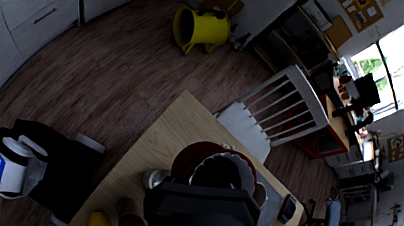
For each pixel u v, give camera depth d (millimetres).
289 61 2261
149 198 148
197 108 536
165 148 451
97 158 877
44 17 642
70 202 636
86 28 1135
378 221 1532
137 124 1150
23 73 767
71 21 960
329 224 1169
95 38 1158
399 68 1046
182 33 1456
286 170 1725
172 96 1346
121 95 1152
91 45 1127
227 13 1577
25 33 589
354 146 1675
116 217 331
